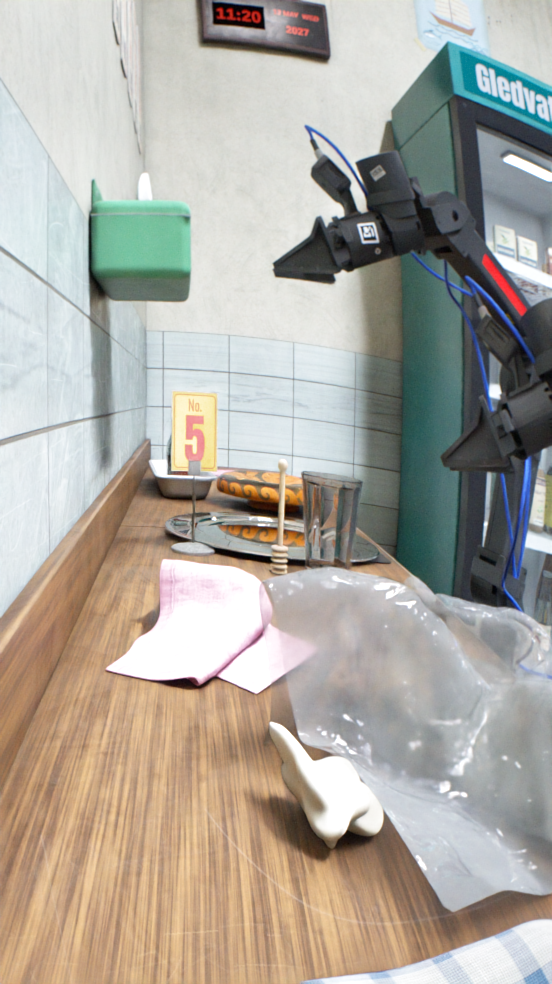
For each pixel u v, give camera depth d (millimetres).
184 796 347
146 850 309
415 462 1667
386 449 1826
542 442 521
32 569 469
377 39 1271
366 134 1436
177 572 551
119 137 882
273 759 380
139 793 350
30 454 440
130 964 249
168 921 268
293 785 324
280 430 1857
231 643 483
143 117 1470
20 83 308
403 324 1629
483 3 1087
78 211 556
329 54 1312
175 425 774
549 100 860
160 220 609
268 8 1271
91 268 643
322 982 231
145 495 1268
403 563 1834
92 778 363
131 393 1297
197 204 1623
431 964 233
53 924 267
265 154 1526
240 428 1872
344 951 249
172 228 611
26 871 296
